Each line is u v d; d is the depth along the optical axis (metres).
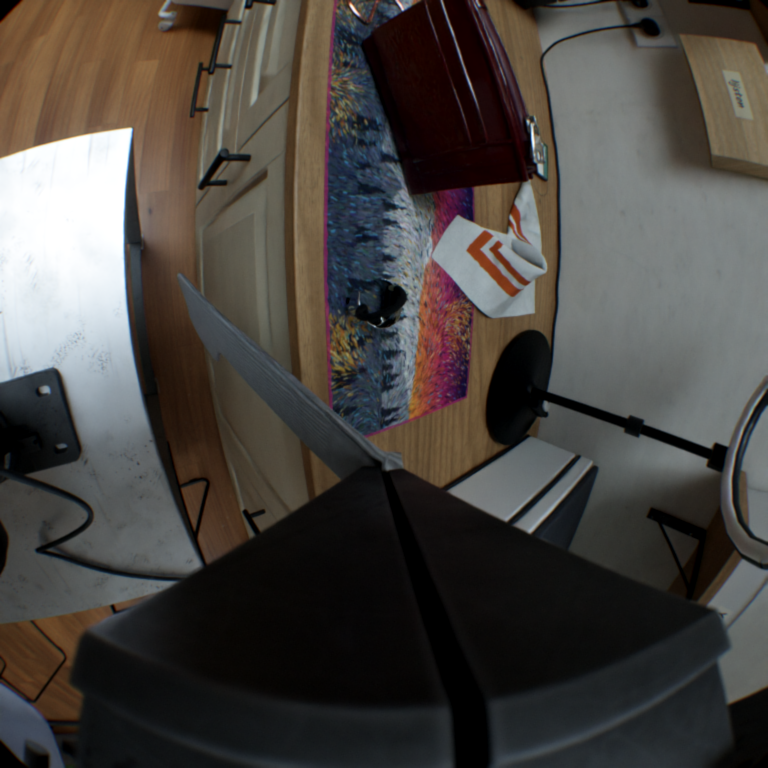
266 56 0.266
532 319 0.538
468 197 0.370
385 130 0.275
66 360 0.170
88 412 0.190
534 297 0.522
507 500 0.448
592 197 0.470
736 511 0.218
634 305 0.469
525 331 0.515
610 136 0.396
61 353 0.166
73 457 0.178
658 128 0.319
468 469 0.526
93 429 0.195
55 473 0.173
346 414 0.342
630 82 0.312
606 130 0.396
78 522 0.190
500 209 0.416
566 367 0.603
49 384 0.157
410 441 0.416
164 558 0.253
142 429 0.225
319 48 0.201
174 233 0.781
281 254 0.300
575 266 0.539
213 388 0.795
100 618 0.772
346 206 0.279
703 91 0.191
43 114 0.331
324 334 0.303
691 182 0.316
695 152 0.286
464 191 0.363
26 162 0.096
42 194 0.119
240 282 0.427
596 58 0.332
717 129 0.208
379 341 0.343
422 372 0.396
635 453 0.512
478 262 0.397
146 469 0.232
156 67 0.511
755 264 0.269
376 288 0.324
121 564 0.222
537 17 0.359
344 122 0.248
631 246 0.444
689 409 0.417
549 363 0.592
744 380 0.324
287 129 0.237
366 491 0.070
